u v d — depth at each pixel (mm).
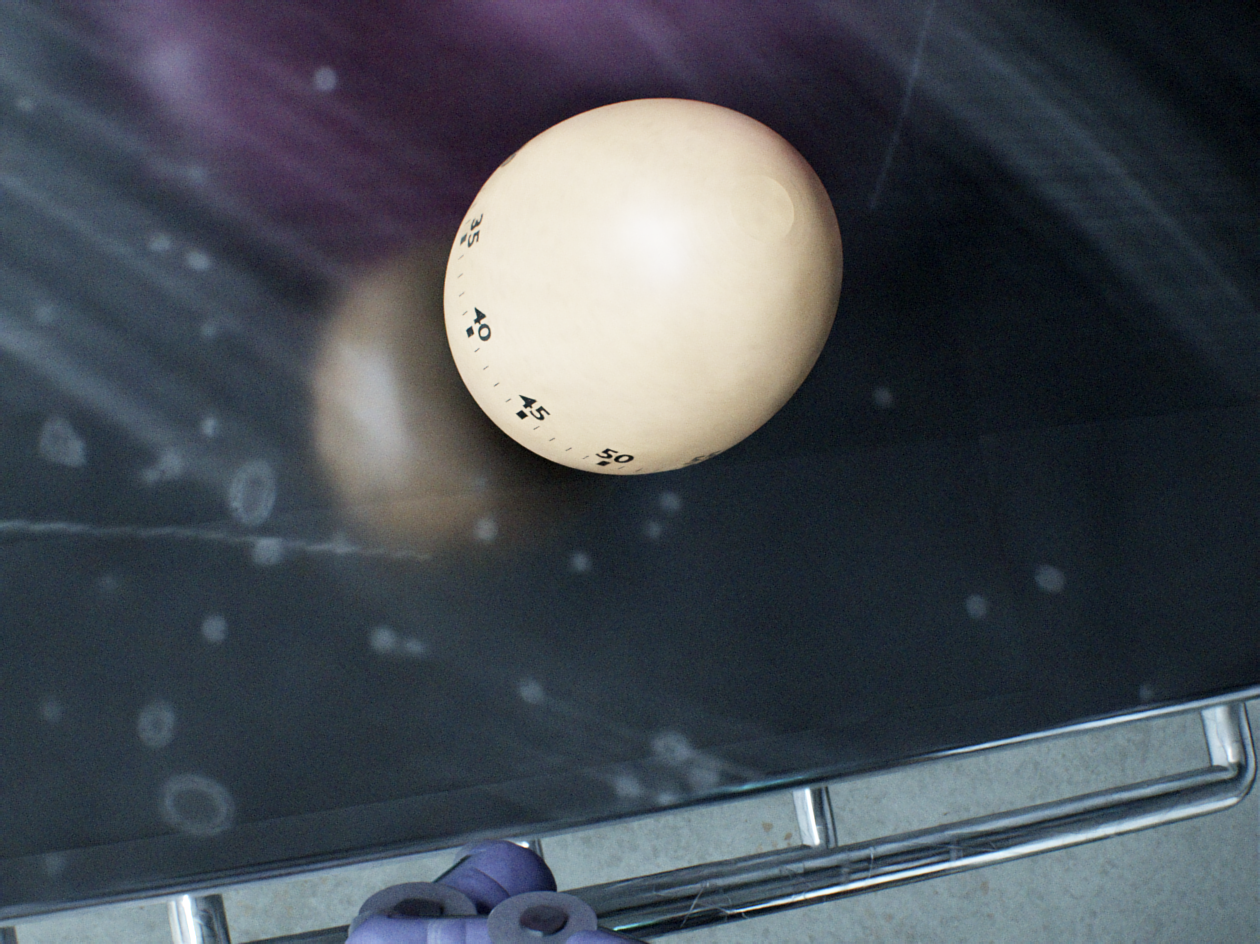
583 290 372
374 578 410
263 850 391
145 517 395
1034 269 485
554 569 425
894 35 483
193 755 390
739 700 434
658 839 1394
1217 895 1555
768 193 369
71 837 378
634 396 378
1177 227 504
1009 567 466
